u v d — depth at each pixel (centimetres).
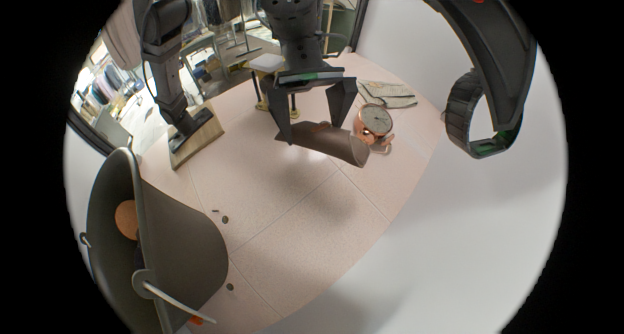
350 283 19.3
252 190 30.7
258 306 18.8
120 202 9.4
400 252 17.4
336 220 29.4
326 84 21.0
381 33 50.9
